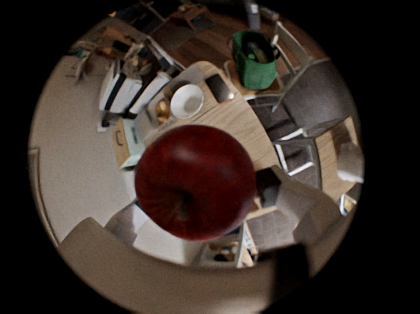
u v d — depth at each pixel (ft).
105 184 1.437
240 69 1.200
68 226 0.426
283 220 2.688
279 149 2.370
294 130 2.323
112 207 1.354
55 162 0.573
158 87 1.614
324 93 1.171
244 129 1.061
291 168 2.529
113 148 1.891
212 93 1.128
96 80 1.636
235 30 2.097
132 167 2.173
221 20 2.052
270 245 2.912
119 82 1.332
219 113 1.163
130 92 1.766
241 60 0.976
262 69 0.882
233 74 1.713
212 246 2.588
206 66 1.112
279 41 1.361
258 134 0.996
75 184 0.876
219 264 1.593
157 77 1.386
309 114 1.875
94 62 1.420
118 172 1.802
